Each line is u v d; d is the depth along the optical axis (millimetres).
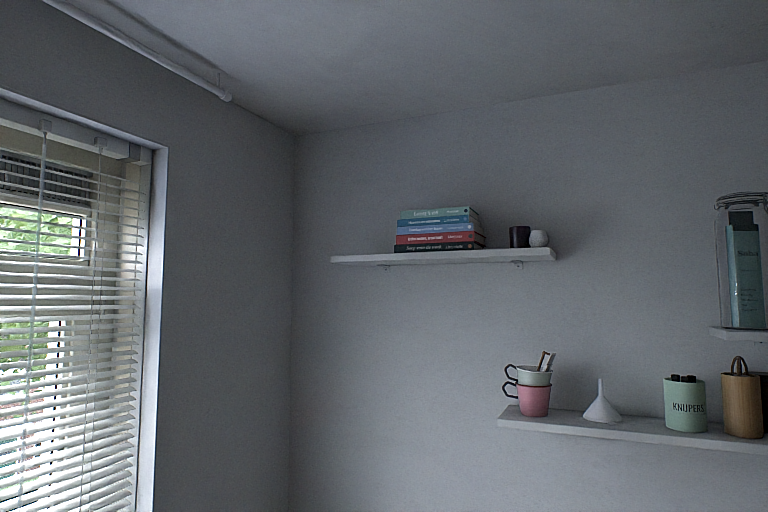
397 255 1319
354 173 1599
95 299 1072
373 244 1549
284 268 1624
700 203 1198
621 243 1261
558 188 1336
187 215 1244
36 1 921
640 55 1146
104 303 1184
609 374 1246
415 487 1425
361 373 1526
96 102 1026
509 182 1392
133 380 1155
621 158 1279
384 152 1562
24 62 897
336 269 1595
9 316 1008
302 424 1596
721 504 1129
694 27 1028
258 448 1466
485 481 1346
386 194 1546
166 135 1192
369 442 1495
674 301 1202
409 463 1438
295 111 1489
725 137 1189
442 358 1426
